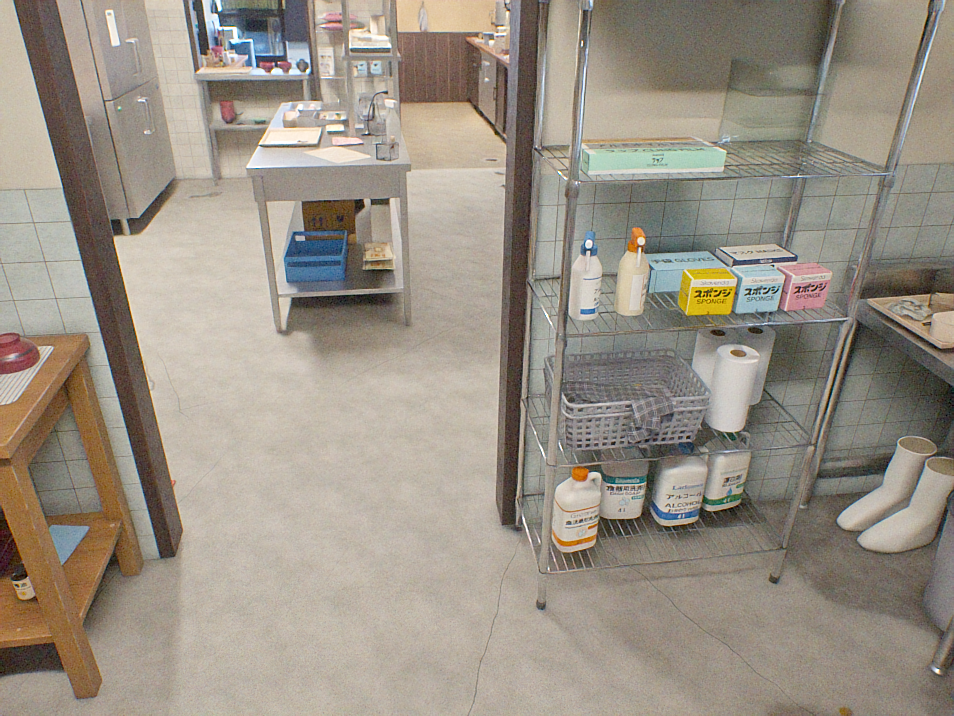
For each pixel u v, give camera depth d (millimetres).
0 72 1565
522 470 2257
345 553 2275
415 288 4180
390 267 3848
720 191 1943
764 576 2206
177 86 5939
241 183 6187
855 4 1767
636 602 2110
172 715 1776
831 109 1885
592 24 1698
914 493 2278
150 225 5153
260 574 2193
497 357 3442
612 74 1760
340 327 3714
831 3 1739
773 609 2092
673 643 1982
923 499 2247
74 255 1769
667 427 1933
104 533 2024
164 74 5883
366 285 3700
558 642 1981
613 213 1927
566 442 1927
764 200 1975
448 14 9573
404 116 9111
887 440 2471
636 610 2084
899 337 1913
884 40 1820
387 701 1816
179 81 5924
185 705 1801
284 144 3596
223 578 2177
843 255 2096
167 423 2915
